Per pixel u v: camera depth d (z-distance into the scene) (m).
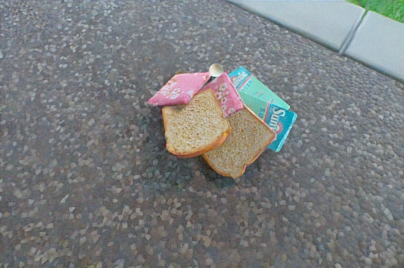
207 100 0.508
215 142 0.443
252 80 0.593
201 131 0.468
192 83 0.548
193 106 0.511
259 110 0.501
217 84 0.538
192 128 0.479
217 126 0.462
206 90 0.526
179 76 0.610
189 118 0.496
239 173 0.497
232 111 0.482
